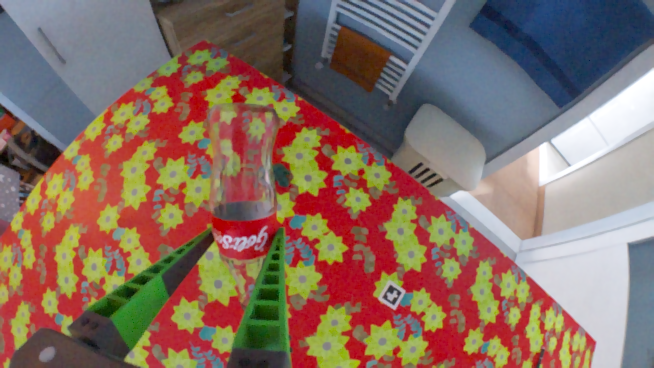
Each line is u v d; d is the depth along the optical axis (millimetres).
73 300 227
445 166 850
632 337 377
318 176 443
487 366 342
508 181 1725
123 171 354
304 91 1580
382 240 418
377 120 1399
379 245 413
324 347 320
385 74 1024
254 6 778
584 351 381
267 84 512
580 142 1882
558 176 1604
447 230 456
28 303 175
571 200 1327
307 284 359
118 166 354
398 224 438
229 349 287
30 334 151
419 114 941
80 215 293
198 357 267
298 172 438
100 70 469
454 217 473
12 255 190
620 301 470
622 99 1181
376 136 1505
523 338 380
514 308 410
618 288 515
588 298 658
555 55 470
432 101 1050
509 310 405
